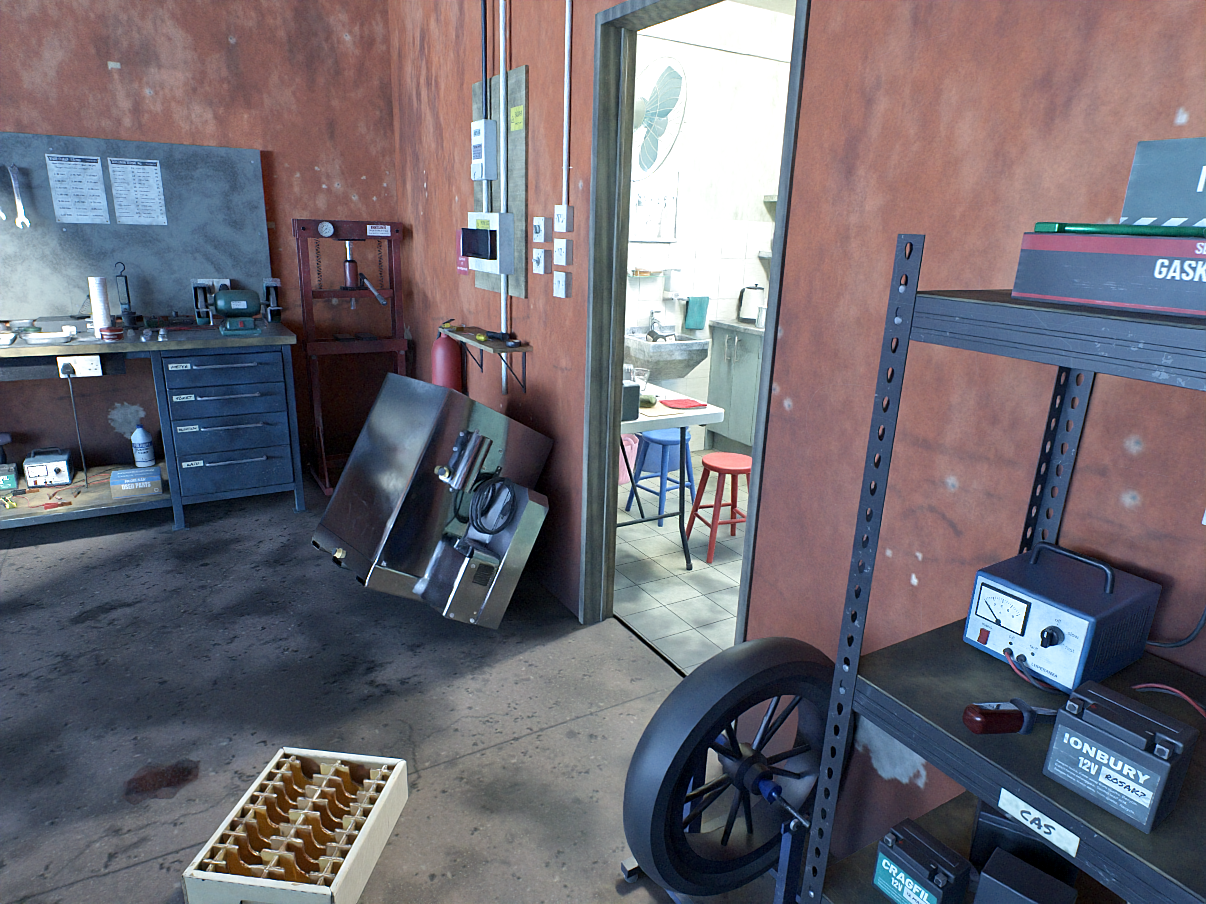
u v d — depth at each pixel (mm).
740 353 4678
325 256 4130
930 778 1546
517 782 2023
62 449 3649
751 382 4624
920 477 1478
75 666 2455
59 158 3399
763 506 1888
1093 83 1125
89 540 3387
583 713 2320
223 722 2215
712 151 4515
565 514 2869
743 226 4781
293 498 3980
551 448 2903
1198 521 1079
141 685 2371
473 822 1883
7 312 3456
